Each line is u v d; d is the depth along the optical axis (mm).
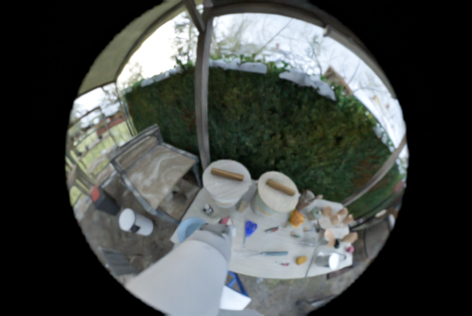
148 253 489
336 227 414
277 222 528
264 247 398
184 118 864
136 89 758
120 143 1853
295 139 626
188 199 1067
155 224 820
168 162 737
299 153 689
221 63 442
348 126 385
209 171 505
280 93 484
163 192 522
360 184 529
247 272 277
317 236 409
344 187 670
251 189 726
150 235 680
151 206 422
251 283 478
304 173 798
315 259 276
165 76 561
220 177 486
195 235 95
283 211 371
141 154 720
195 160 821
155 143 883
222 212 557
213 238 96
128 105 1054
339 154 520
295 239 422
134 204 888
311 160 681
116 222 524
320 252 295
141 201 404
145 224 653
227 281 492
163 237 734
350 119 337
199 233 101
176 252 54
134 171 568
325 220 488
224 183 461
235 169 543
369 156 349
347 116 355
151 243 608
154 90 752
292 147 675
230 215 549
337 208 574
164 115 905
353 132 376
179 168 712
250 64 414
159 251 576
